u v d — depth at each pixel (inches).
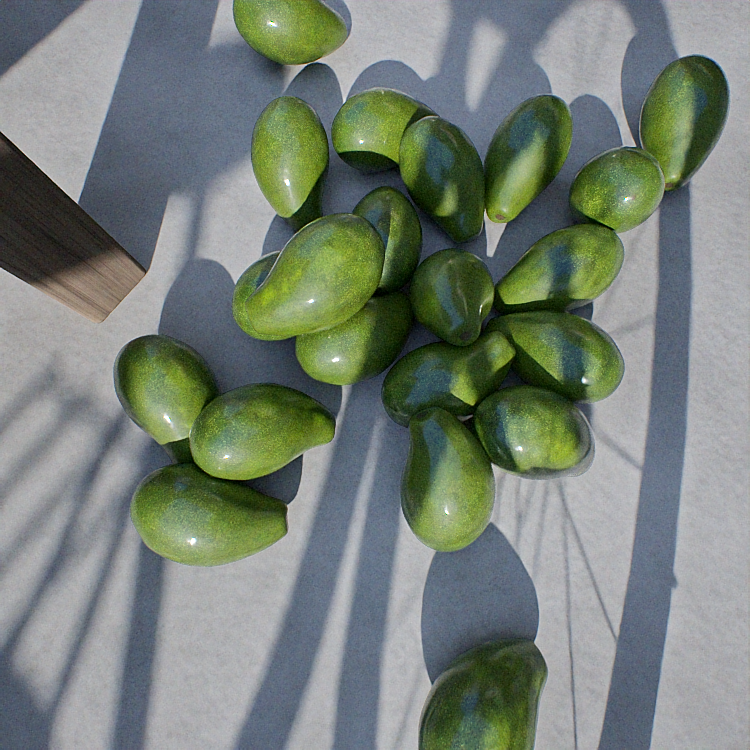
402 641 14.62
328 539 15.41
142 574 15.14
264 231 18.45
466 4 21.54
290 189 16.67
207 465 13.21
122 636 14.67
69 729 14.03
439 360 14.19
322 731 14.00
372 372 15.13
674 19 21.26
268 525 13.92
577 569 15.17
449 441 12.88
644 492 15.82
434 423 12.99
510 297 16.13
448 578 15.10
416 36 21.05
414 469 13.30
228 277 17.92
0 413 16.53
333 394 16.71
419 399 14.07
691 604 14.92
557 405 13.40
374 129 16.59
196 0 21.58
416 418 13.38
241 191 18.94
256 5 17.93
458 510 12.82
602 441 16.27
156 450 16.18
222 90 20.26
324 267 12.38
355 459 16.10
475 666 12.70
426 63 20.66
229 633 14.68
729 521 15.58
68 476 15.95
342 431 16.35
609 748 13.90
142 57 20.71
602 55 20.75
